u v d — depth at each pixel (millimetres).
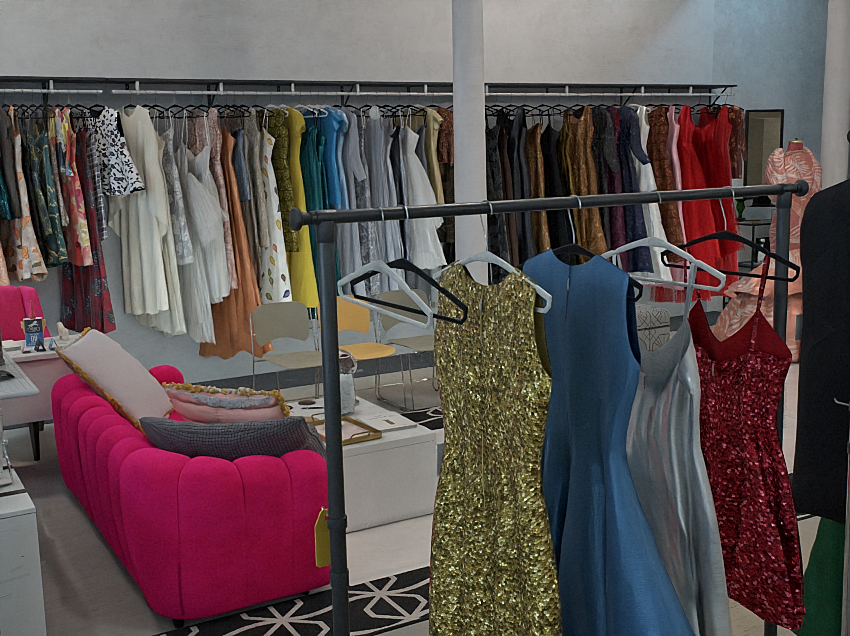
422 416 6995
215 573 3916
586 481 2120
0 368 4421
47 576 4507
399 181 8440
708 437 2424
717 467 2407
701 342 2442
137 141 7354
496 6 9180
